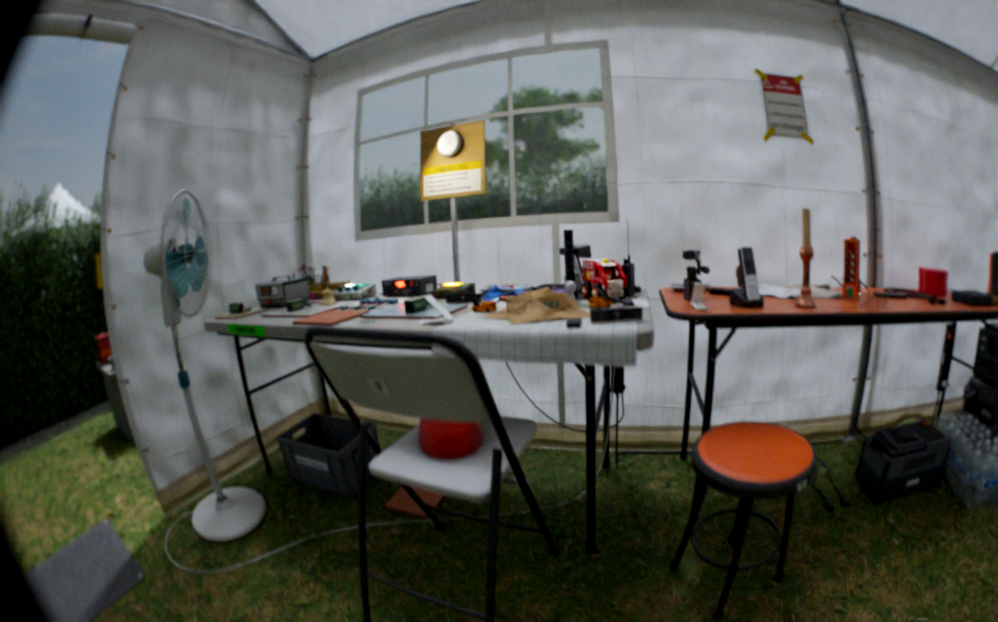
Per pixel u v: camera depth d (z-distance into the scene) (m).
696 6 1.403
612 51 1.521
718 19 1.396
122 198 0.774
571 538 1.184
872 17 1.151
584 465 1.685
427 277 1.675
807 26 1.301
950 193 1.251
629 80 1.538
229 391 1.421
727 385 1.670
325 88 1.810
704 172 1.548
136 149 0.796
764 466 0.771
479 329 0.962
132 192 0.824
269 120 1.589
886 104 1.275
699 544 1.106
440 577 1.003
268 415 1.672
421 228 1.824
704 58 1.449
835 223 1.455
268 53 1.445
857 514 1.024
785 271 1.541
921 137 1.251
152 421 0.932
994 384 1.013
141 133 0.801
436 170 1.671
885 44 1.192
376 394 0.729
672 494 1.412
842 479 1.258
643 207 1.625
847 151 1.381
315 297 1.717
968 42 0.940
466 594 0.942
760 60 1.397
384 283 1.651
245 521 1.019
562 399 1.826
